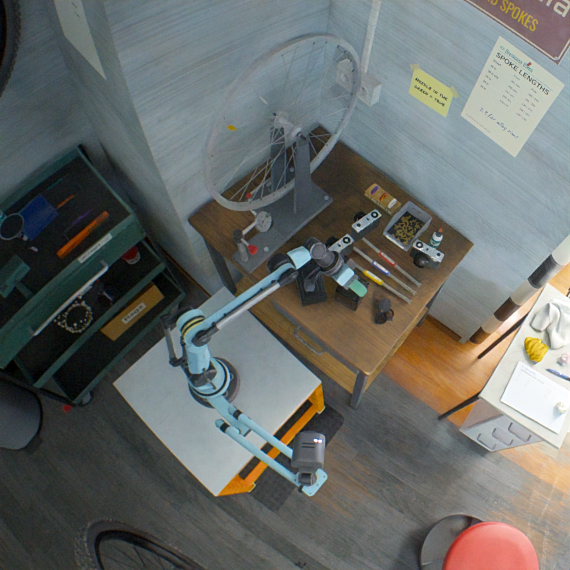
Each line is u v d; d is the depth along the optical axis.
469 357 2.233
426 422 1.959
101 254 0.991
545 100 1.047
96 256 0.974
